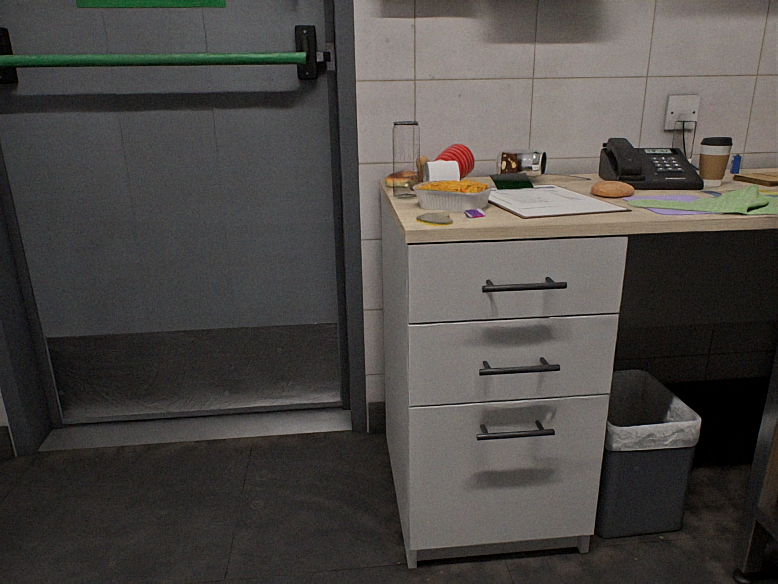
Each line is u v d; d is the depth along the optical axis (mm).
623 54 1533
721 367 1868
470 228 1051
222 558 1341
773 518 1149
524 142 1579
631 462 1317
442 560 1327
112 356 1801
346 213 1589
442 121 1540
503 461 1219
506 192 1339
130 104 1583
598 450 1235
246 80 1594
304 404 1920
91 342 1780
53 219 1657
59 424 1841
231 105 1610
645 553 1338
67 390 1820
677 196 1280
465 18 1466
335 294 1812
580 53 1521
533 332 1132
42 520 1465
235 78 1589
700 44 1545
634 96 1570
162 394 1857
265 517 1465
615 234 1083
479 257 1073
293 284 1788
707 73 1571
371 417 1783
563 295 1114
